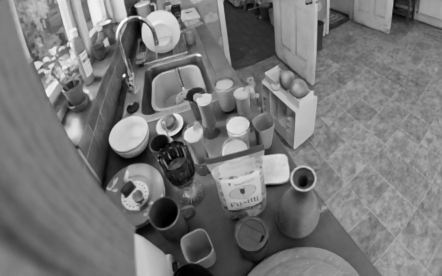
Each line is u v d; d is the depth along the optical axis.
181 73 1.147
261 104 1.973
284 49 2.540
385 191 0.861
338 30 3.165
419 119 1.242
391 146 1.149
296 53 2.311
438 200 0.603
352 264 0.213
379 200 0.825
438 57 1.835
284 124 1.518
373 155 1.149
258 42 3.249
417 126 1.192
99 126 0.576
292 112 1.462
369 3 2.961
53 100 0.483
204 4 2.223
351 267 0.201
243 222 0.302
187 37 1.358
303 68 2.199
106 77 0.778
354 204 0.874
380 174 0.988
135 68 1.118
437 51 1.942
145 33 1.198
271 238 0.320
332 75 2.177
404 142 1.125
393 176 0.928
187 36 1.356
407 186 0.811
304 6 2.009
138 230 0.330
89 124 0.512
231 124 0.567
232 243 0.318
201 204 0.419
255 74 2.474
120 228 0.067
